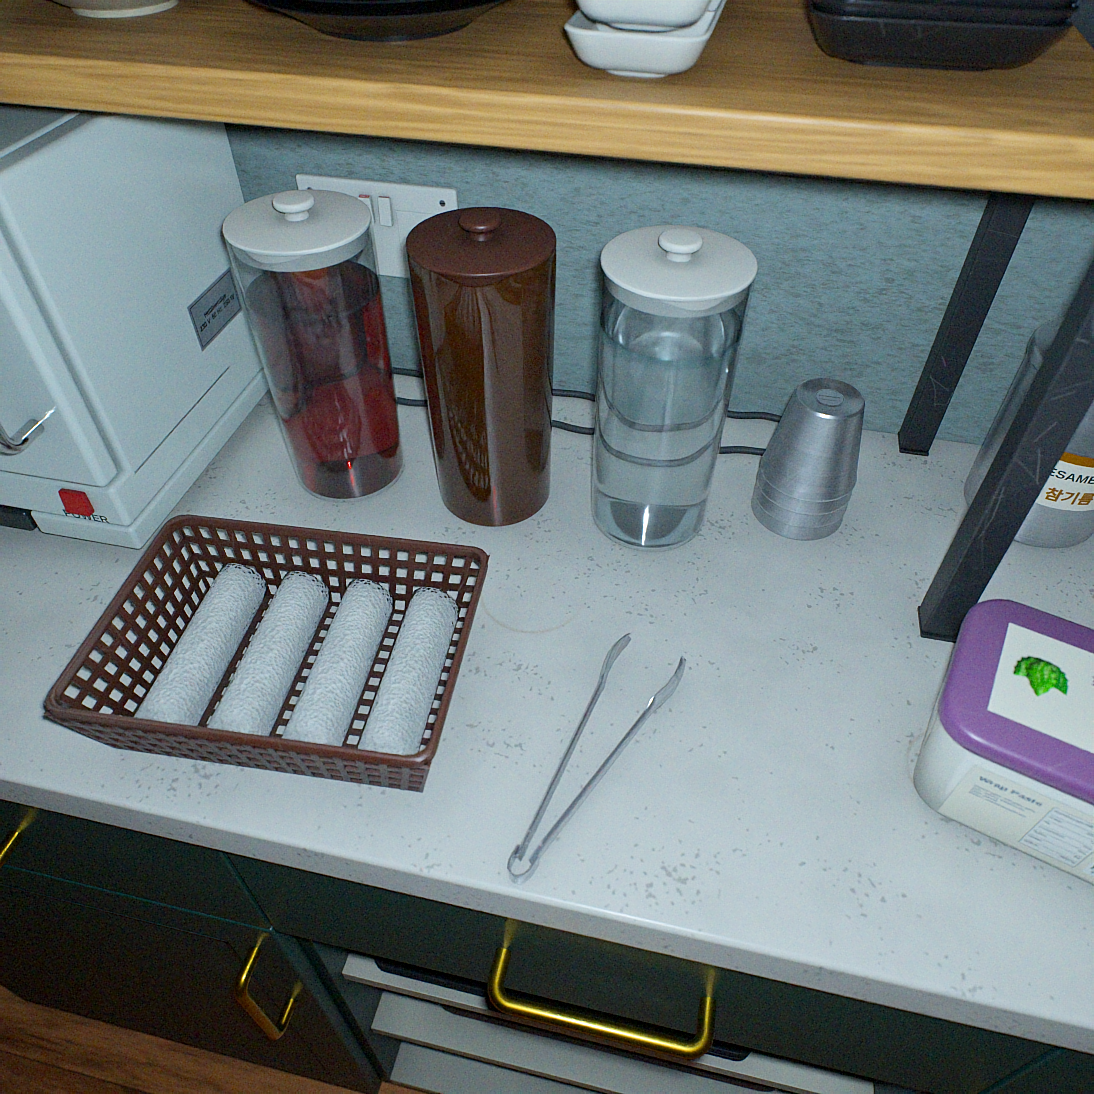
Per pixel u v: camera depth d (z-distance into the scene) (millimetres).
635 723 531
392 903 550
